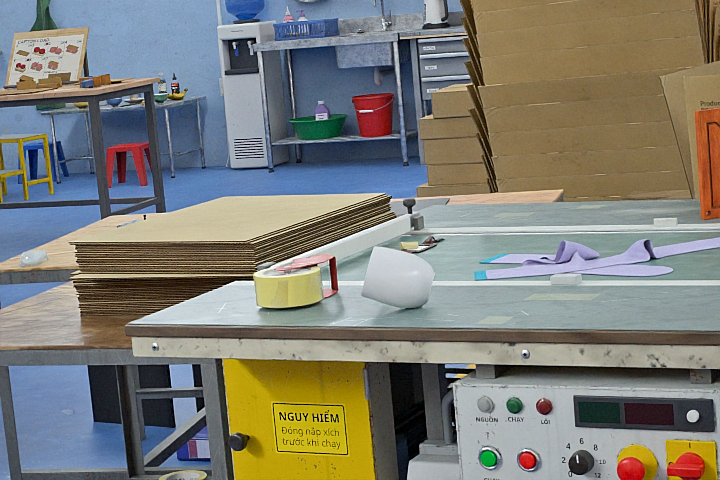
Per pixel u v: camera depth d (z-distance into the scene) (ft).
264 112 38.182
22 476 13.995
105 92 28.994
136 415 13.558
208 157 40.780
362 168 37.599
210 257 10.754
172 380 19.051
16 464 13.979
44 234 31.675
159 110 41.007
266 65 38.964
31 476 13.977
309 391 9.604
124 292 11.247
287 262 10.002
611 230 10.851
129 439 13.600
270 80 39.144
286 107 39.897
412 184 34.115
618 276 9.341
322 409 9.586
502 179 18.288
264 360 9.696
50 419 17.776
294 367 9.619
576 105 17.751
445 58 36.655
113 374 17.273
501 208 12.121
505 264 10.011
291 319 8.882
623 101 17.520
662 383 8.063
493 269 9.886
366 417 9.475
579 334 8.050
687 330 7.841
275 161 39.271
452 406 10.948
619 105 17.558
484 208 12.195
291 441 9.708
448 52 38.151
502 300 8.884
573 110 17.791
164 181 38.516
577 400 8.143
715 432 7.896
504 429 8.355
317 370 9.558
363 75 39.132
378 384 9.553
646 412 8.002
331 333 8.622
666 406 7.955
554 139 17.978
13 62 31.295
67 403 18.409
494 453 8.380
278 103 39.523
